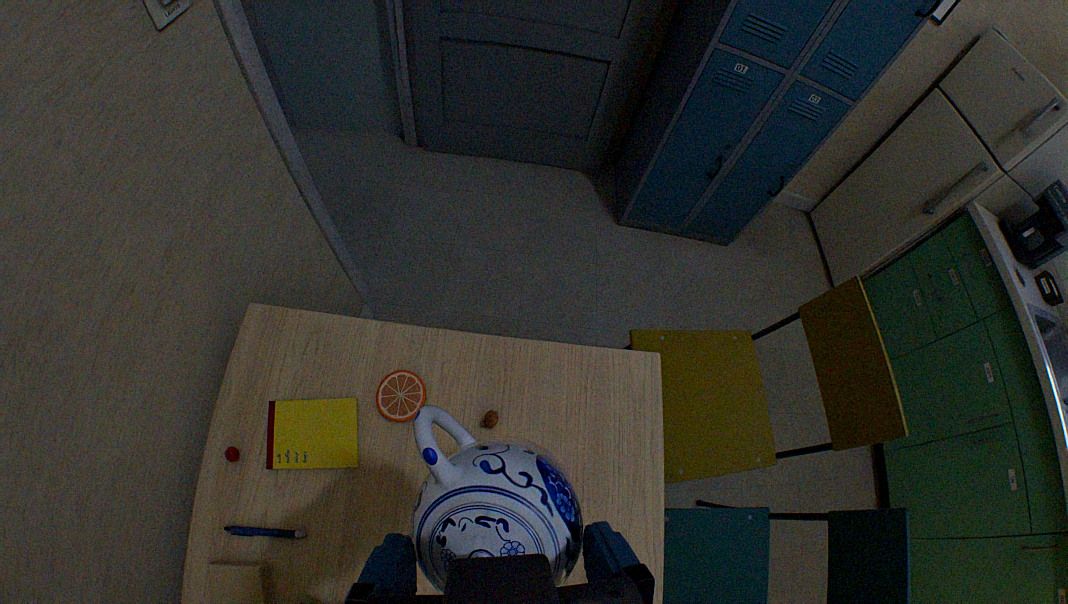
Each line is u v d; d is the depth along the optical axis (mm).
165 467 385
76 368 245
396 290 1393
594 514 513
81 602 190
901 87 1223
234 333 566
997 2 712
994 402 874
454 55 1274
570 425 567
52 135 179
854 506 1312
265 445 463
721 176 1370
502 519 160
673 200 1524
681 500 1235
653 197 1519
